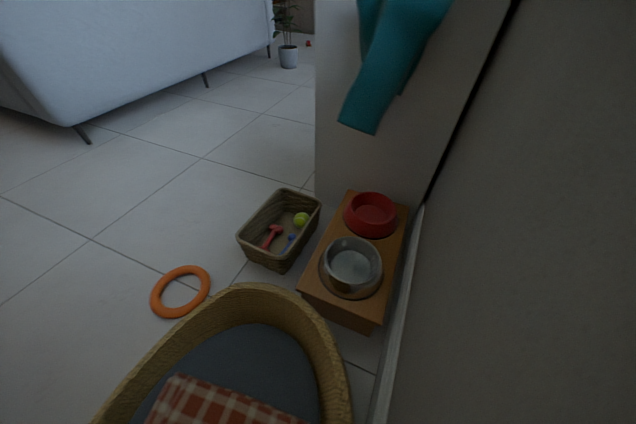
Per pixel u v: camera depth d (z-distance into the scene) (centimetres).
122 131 147.4
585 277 14.3
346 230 78.9
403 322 60.3
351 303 62.2
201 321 61.8
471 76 57.0
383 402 50.7
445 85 60.2
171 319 72.7
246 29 209.0
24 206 102.7
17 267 83.1
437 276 44.3
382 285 65.9
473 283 28.7
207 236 94.4
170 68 158.5
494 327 21.7
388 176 84.5
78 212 101.2
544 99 26.0
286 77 220.9
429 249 58.0
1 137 139.2
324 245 74.5
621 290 12.1
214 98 184.6
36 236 92.3
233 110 171.3
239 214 102.8
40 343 67.4
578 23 24.1
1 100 126.9
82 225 96.5
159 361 58.3
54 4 104.4
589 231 15.0
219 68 233.3
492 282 24.5
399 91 64.5
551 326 15.6
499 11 48.4
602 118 16.9
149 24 140.1
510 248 23.2
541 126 24.8
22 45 99.9
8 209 101.3
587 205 15.8
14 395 59.4
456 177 54.2
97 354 65.9
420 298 51.5
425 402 31.5
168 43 152.8
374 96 59.6
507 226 25.1
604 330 12.3
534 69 31.0
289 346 61.9
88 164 123.9
